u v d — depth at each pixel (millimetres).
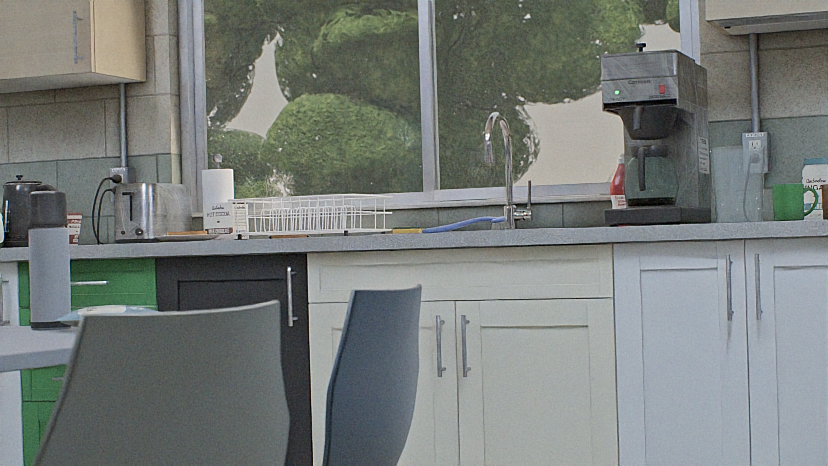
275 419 1788
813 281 3852
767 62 4460
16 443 4719
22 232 4931
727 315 3882
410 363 2494
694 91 4254
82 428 1506
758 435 3893
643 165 4074
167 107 5192
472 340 4175
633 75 4095
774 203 3924
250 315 1698
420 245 4188
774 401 3879
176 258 4512
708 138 4425
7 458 4731
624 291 4021
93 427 1515
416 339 2539
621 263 4024
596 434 4048
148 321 1552
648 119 4111
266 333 1745
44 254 2896
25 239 4932
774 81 4453
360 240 4253
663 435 3991
